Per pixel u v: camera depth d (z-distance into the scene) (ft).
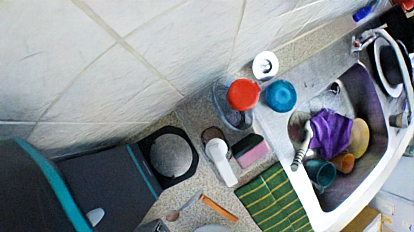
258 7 0.484
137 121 1.018
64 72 0.258
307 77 1.285
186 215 1.261
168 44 0.438
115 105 0.587
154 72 0.558
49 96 0.274
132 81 0.507
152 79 0.590
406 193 2.126
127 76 0.459
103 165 0.728
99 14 0.206
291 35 1.123
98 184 0.621
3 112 0.165
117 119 0.746
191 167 1.224
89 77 0.337
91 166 0.638
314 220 1.235
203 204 1.264
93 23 0.215
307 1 0.597
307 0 0.585
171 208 1.265
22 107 0.216
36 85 0.215
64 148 0.585
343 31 1.307
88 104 0.441
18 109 0.207
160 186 1.210
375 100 1.324
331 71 1.285
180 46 0.488
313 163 1.588
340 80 1.725
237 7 0.431
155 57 0.463
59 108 0.340
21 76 0.165
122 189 0.771
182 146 1.217
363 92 1.465
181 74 0.721
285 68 1.297
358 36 1.201
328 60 1.289
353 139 1.713
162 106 1.053
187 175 1.222
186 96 1.179
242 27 0.586
